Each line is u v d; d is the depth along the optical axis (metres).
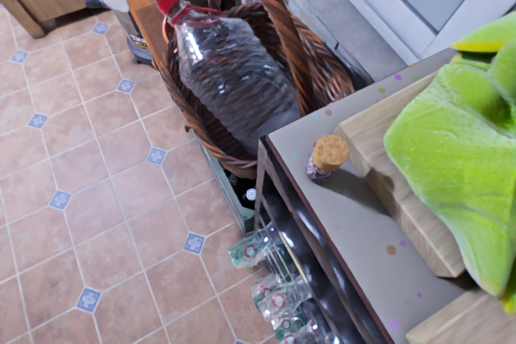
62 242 1.150
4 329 1.032
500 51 0.192
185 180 1.260
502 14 0.367
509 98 0.198
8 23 1.582
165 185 1.249
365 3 0.555
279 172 0.250
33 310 1.057
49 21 1.594
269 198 0.373
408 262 0.199
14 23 1.583
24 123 1.350
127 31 1.293
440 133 0.173
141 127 1.354
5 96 1.404
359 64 0.531
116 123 1.360
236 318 1.061
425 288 0.193
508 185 0.146
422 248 0.194
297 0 0.625
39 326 1.039
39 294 1.078
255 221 0.632
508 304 0.156
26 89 1.422
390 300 0.190
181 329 1.044
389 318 0.186
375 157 0.206
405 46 0.515
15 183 1.238
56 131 1.337
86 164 1.278
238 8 0.592
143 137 1.335
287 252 0.476
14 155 1.287
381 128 0.216
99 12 1.627
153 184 1.250
